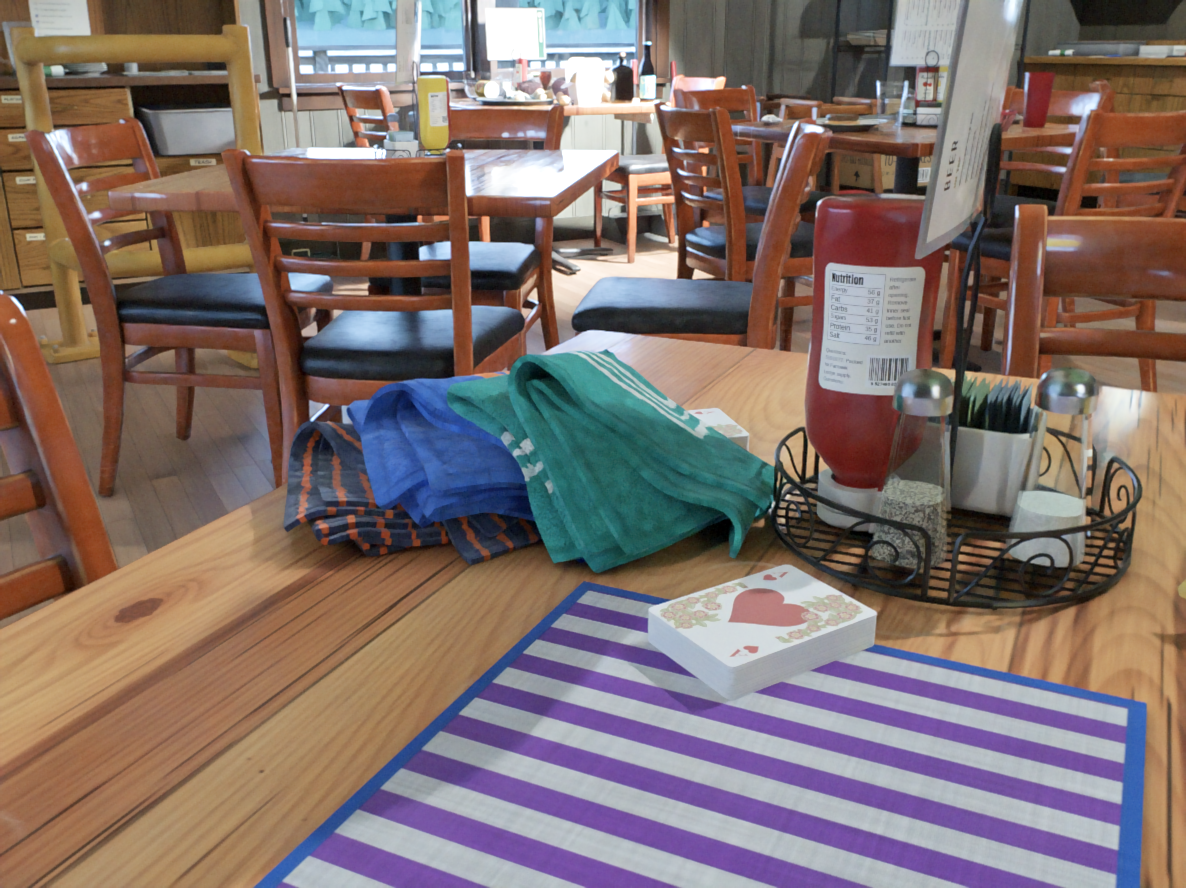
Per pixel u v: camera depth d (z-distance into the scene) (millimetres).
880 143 3144
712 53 6167
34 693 499
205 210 2181
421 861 389
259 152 3627
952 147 479
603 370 687
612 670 506
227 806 424
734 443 700
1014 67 7235
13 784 438
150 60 3372
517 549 636
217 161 4671
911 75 6860
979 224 579
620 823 407
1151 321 3211
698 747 451
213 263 3621
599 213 5694
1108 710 474
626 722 467
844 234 590
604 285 2673
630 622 548
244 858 397
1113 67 6656
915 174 3647
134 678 510
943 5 3506
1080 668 512
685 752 448
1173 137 2913
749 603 530
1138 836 399
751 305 2396
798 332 4150
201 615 565
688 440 669
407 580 600
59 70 4440
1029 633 543
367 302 2047
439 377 2117
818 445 639
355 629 551
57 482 847
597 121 5963
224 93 5041
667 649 517
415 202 1934
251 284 2695
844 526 643
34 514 864
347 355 2127
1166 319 4297
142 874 390
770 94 6238
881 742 453
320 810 422
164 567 617
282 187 1949
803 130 2582
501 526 632
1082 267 1225
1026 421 659
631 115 5410
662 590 587
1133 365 3703
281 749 458
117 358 2593
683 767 438
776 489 663
